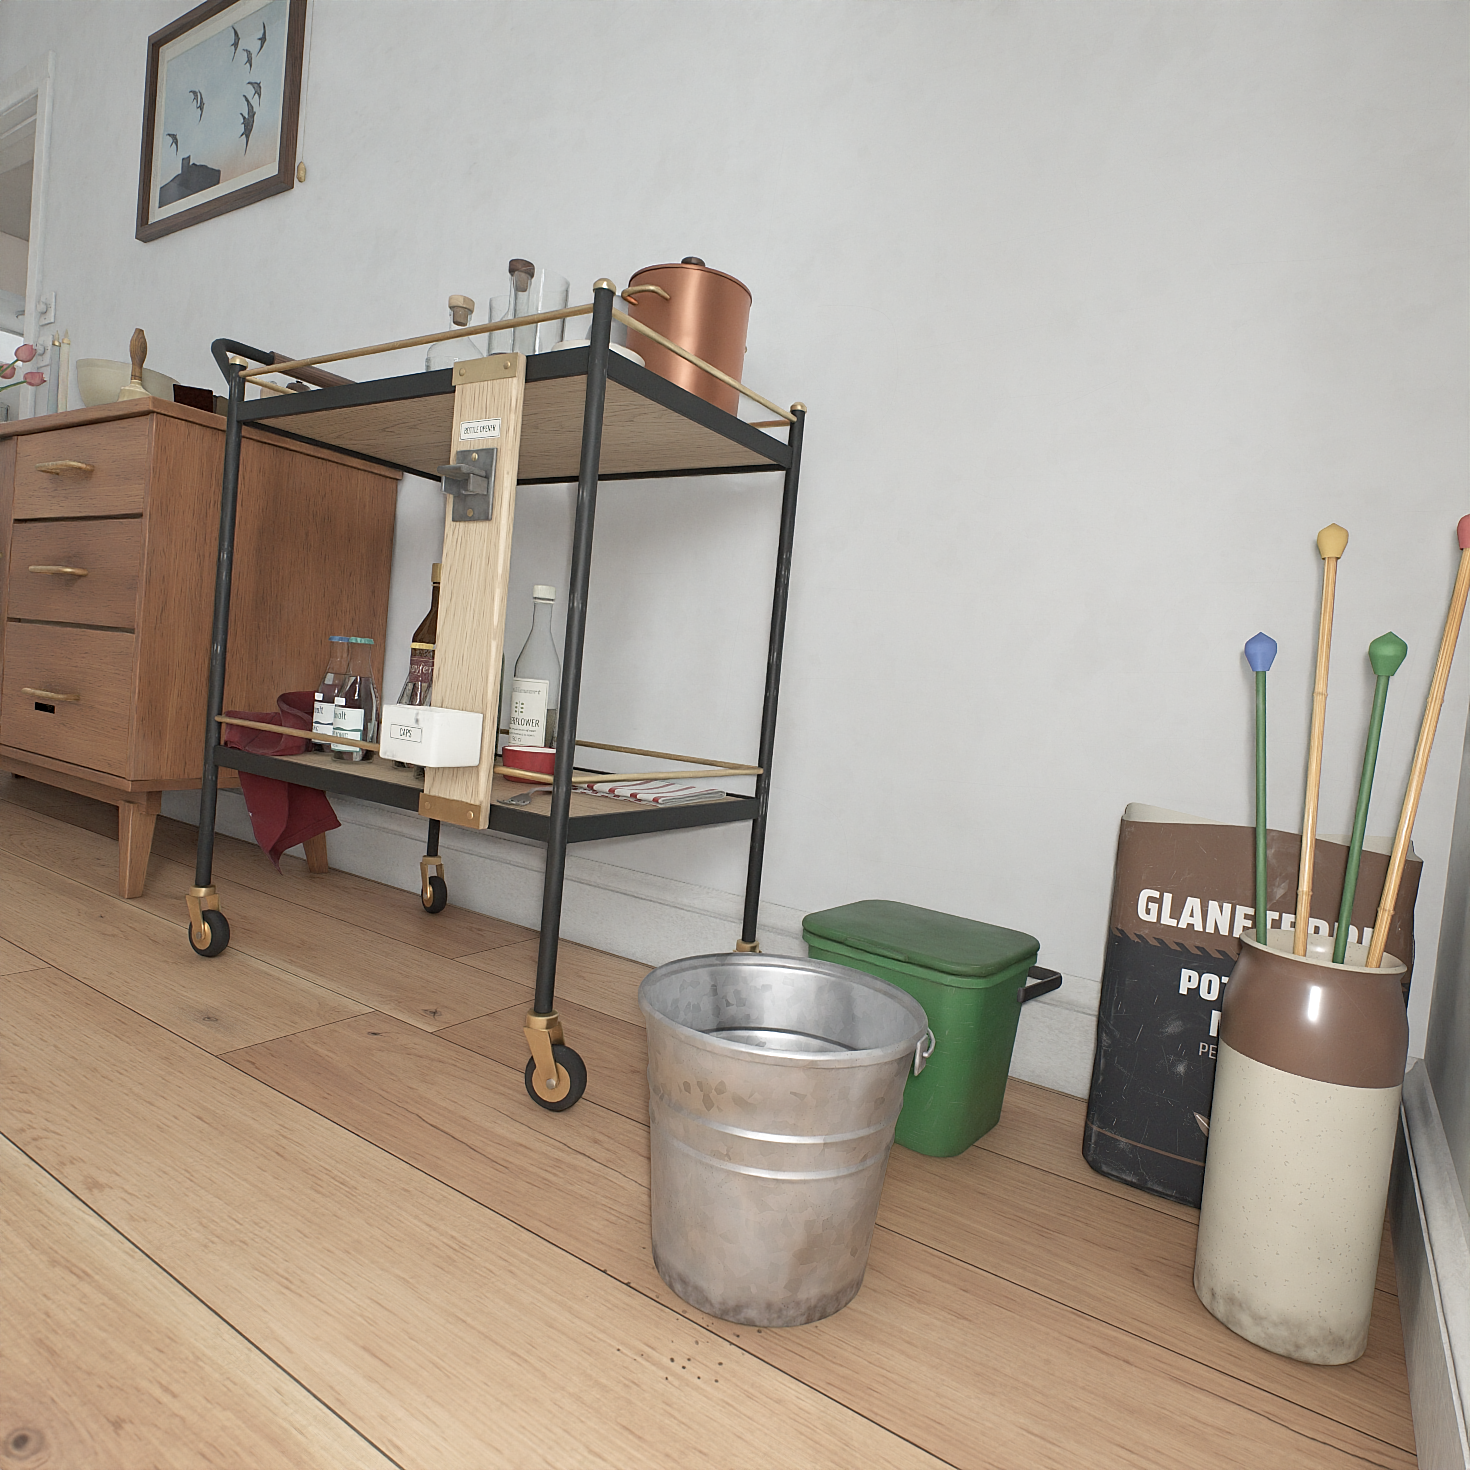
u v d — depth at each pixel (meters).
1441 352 0.921
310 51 1.983
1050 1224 0.807
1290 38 0.996
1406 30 0.941
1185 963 0.855
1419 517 0.929
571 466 1.377
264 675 1.600
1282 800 0.990
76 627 1.596
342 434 1.309
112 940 1.313
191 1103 0.877
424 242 1.769
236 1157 0.793
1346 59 0.968
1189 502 1.043
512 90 1.645
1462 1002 0.737
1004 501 1.157
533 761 1.201
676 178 1.443
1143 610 1.067
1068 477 1.115
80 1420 0.516
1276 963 0.676
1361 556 0.955
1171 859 0.866
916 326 1.223
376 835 1.793
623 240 1.500
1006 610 1.153
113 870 1.692
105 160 2.492
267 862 1.863
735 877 1.365
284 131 1.986
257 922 1.460
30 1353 0.560
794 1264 0.637
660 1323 0.637
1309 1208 0.651
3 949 1.237
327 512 1.667
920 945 0.924
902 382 1.233
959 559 1.187
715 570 1.392
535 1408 0.554
